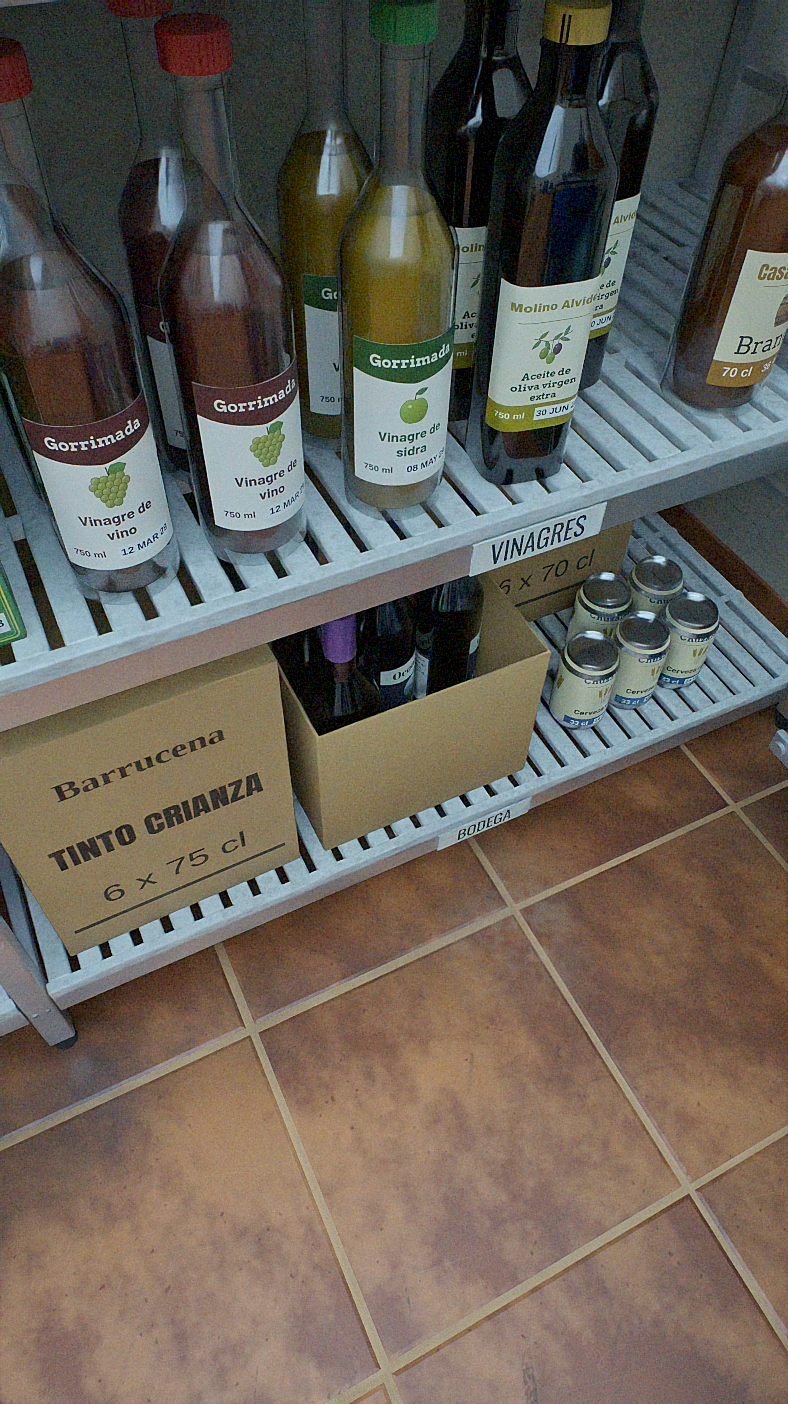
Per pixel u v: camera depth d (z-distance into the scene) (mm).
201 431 549
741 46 950
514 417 642
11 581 618
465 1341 814
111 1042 976
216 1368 800
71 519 547
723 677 1136
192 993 1011
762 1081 960
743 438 736
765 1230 873
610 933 1063
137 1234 863
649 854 1131
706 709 1098
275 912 960
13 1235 861
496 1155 911
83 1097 940
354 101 844
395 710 835
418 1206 882
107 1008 999
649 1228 872
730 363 708
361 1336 816
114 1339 812
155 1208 877
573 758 1048
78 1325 818
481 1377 798
